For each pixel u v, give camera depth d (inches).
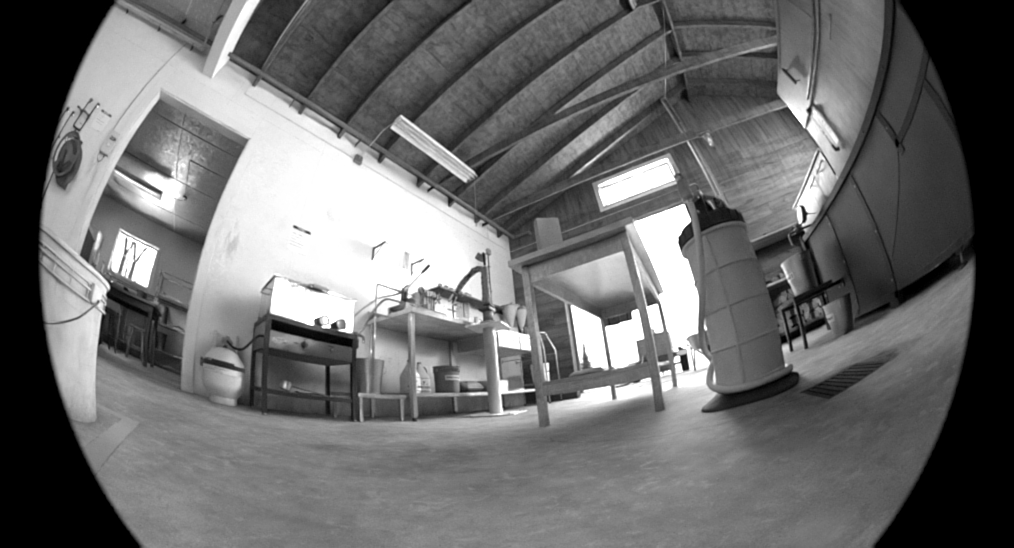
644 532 7.22
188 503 3.61
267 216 77.81
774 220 120.05
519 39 114.05
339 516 9.37
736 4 85.56
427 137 116.53
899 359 5.91
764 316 26.29
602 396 128.11
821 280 50.84
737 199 136.44
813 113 34.55
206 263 55.26
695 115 164.34
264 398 45.56
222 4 38.62
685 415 29.98
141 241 98.20
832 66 20.76
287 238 83.18
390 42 95.20
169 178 87.79
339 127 113.77
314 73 90.07
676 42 127.86
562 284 76.62
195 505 3.87
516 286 202.55
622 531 7.84
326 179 103.07
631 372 45.37
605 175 191.31
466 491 15.88
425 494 14.95
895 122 10.44
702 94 163.50
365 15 81.63
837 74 20.53
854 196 28.88
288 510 8.15
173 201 103.40
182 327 120.84
